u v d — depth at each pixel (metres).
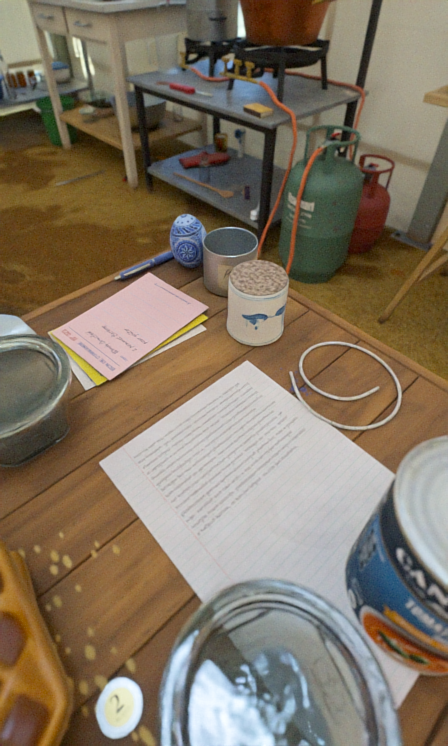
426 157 1.854
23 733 0.190
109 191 2.507
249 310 0.403
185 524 0.305
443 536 0.186
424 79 1.722
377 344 0.434
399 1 1.663
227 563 0.285
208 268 0.481
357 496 0.317
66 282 1.853
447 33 1.592
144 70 3.059
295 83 1.900
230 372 0.409
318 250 1.658
